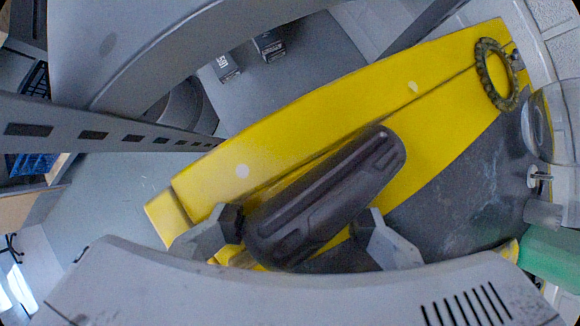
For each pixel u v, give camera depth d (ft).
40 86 1.948
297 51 1.583
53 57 0.178
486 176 0.398
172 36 0.203
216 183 0.390
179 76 0.303
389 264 0.230
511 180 0.402
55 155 2.397
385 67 0.380
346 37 1.577
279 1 0.247
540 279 0.452
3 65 0.609
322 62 1.592
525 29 0.314
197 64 0.304
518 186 0.405
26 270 3.539
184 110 2.423
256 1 0.225
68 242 3.460
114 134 0.295
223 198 0.392
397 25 0.998
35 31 0.843
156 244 3.475
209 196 0.391
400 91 0.383
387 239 0.257
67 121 0.168
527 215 0.391
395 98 0.384
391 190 0.396
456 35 0.373
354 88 0.382
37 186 2.258
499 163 0.397
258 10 0.248
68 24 0.175
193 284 0.168
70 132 0.188
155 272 0.173
